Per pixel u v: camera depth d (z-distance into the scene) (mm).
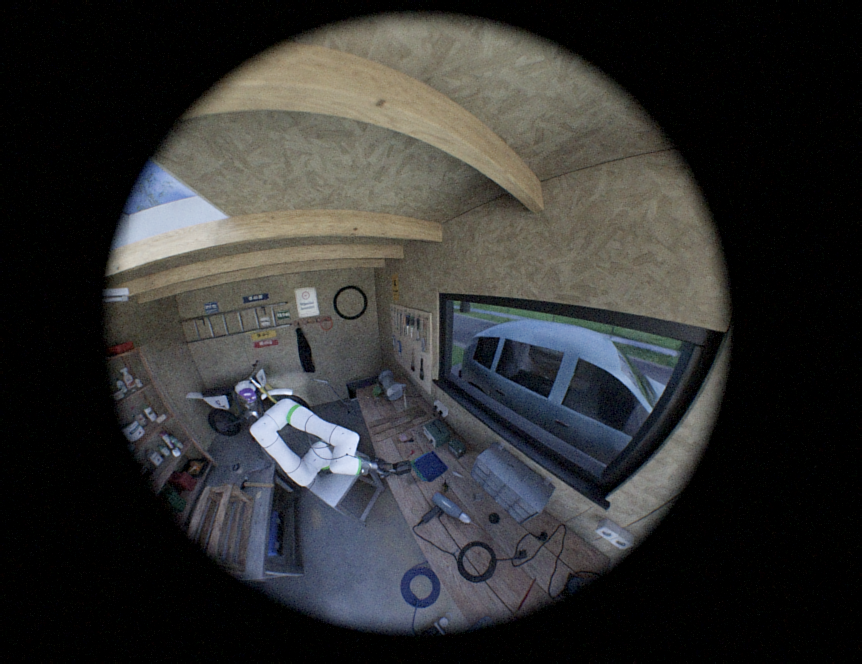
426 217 743
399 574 361
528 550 212
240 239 375
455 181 418
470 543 307
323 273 2024
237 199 262
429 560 256
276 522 449
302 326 2016
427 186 456
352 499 955
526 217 423
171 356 713
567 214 301
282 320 1841
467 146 179
